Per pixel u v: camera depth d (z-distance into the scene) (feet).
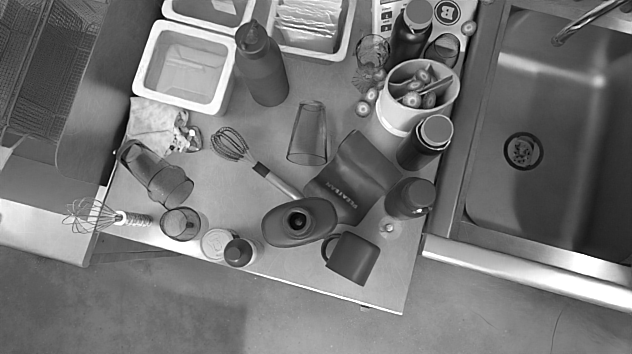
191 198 3.346
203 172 3.372
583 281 3.156
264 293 6.177
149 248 4.567
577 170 4.312
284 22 3.020
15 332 6.121
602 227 3.896
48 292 6.191
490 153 4.350
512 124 4.390
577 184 4.285
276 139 3.405
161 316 6.141
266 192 3.350
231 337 6.099
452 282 6.187
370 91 3.404
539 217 4.264
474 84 3.355
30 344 6.099
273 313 6.140
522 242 3.437
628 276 3.400
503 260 3.177
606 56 4.067
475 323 6.112
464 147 3.290
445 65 2.941
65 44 3.697
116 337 6.106
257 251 2.934
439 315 6.128
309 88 3.459
